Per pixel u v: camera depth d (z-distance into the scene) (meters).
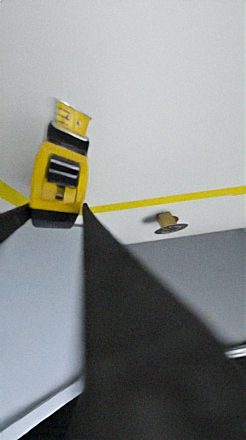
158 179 0.190
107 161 0.145
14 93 0.083
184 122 0.116
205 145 0.143
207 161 0.168
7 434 0.104
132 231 0.459
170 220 0.301
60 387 0.135
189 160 0.162
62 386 0.136
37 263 0.204
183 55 0.077
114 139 0.122
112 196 0.218
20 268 0.188
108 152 0.134
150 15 0.063
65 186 0.081
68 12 0.060
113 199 0.228
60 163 0.072
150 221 0.377
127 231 0.450
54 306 0.178
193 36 0.071
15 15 0.059
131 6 0.060
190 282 0.561
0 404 0.113
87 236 0.053
